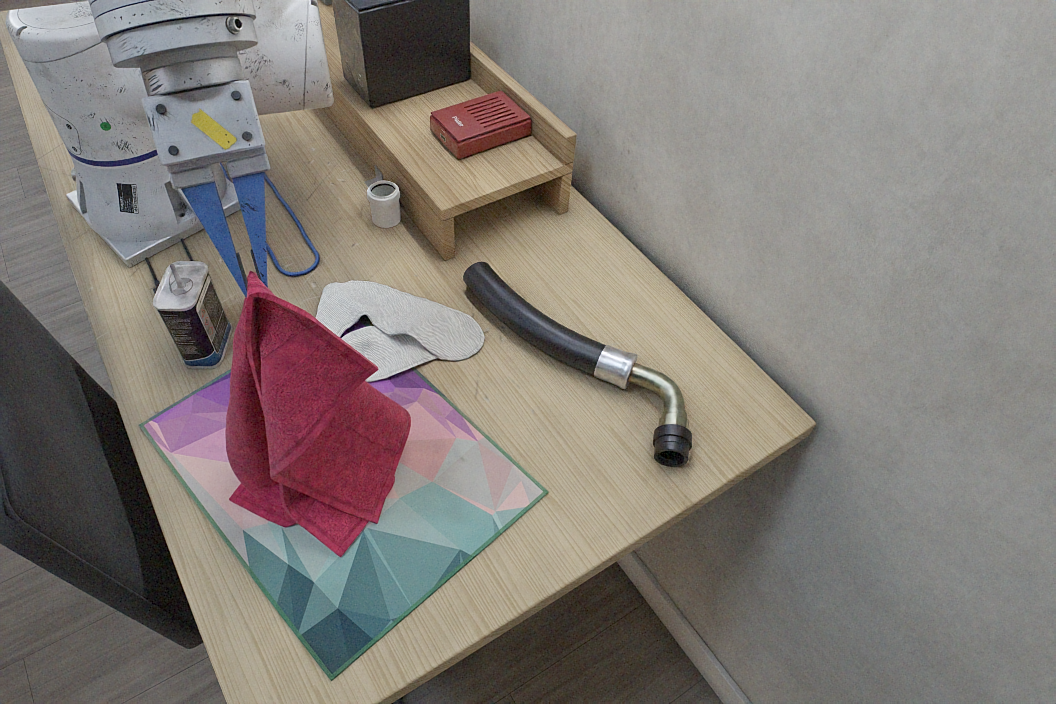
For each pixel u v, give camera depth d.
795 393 0.872
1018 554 0.682
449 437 0.803
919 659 0.870
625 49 0.876
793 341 0.838
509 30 1.083
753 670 1.266
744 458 0.808
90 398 0.916
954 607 0.784
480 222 1.032
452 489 0.763
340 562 0.707
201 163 0.482
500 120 0.984
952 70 0.550
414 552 0.717
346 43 1.011
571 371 0.873
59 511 0.636
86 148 0.858
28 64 0.781
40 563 0.613
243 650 0.651
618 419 0.833
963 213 0.593
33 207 2.207
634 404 0.847
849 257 0.717
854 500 0.858
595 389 0.858
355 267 0.964
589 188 1.078
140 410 0.806
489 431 0.814
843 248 0.719
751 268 0.848
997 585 0.719
